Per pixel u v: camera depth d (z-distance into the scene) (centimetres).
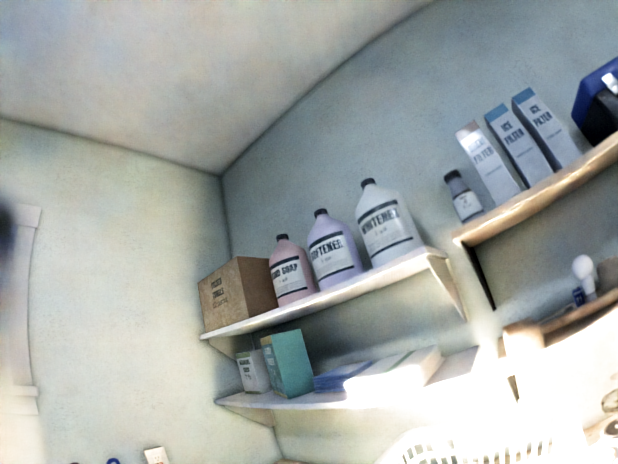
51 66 57.9
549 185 35.6
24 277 56.6
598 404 30.5
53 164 80.2
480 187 68.2
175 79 93.3
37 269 62.8
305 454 92.0
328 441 86.5
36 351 50.8
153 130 113.5
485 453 49.5
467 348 63.6
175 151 132.1
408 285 79.5
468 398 59.3
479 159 56.9
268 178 131.6
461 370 47.5
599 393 31.6
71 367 58.9
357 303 90.4
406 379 48.9
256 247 130.0
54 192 77.9
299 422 97.4
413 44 86.8
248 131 136.8
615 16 25.2
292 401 70.5
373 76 98.3
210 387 97.2
